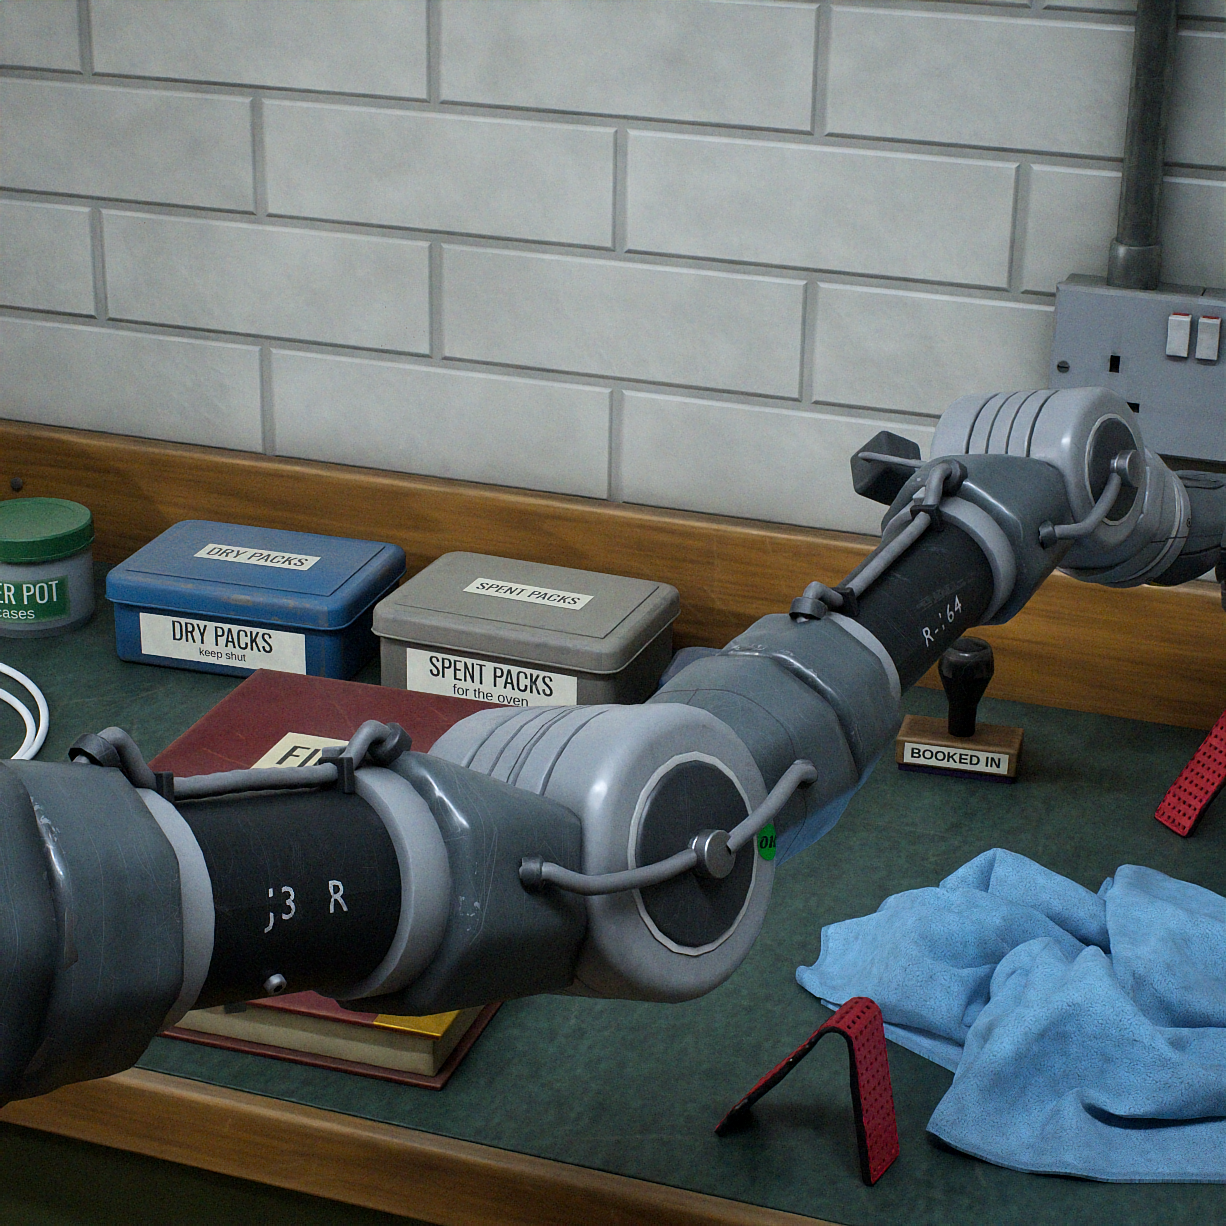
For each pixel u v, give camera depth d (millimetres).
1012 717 1372
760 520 1428
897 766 1310
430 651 1358
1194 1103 983
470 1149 975
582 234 1404
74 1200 1084
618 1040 1053
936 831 1241
